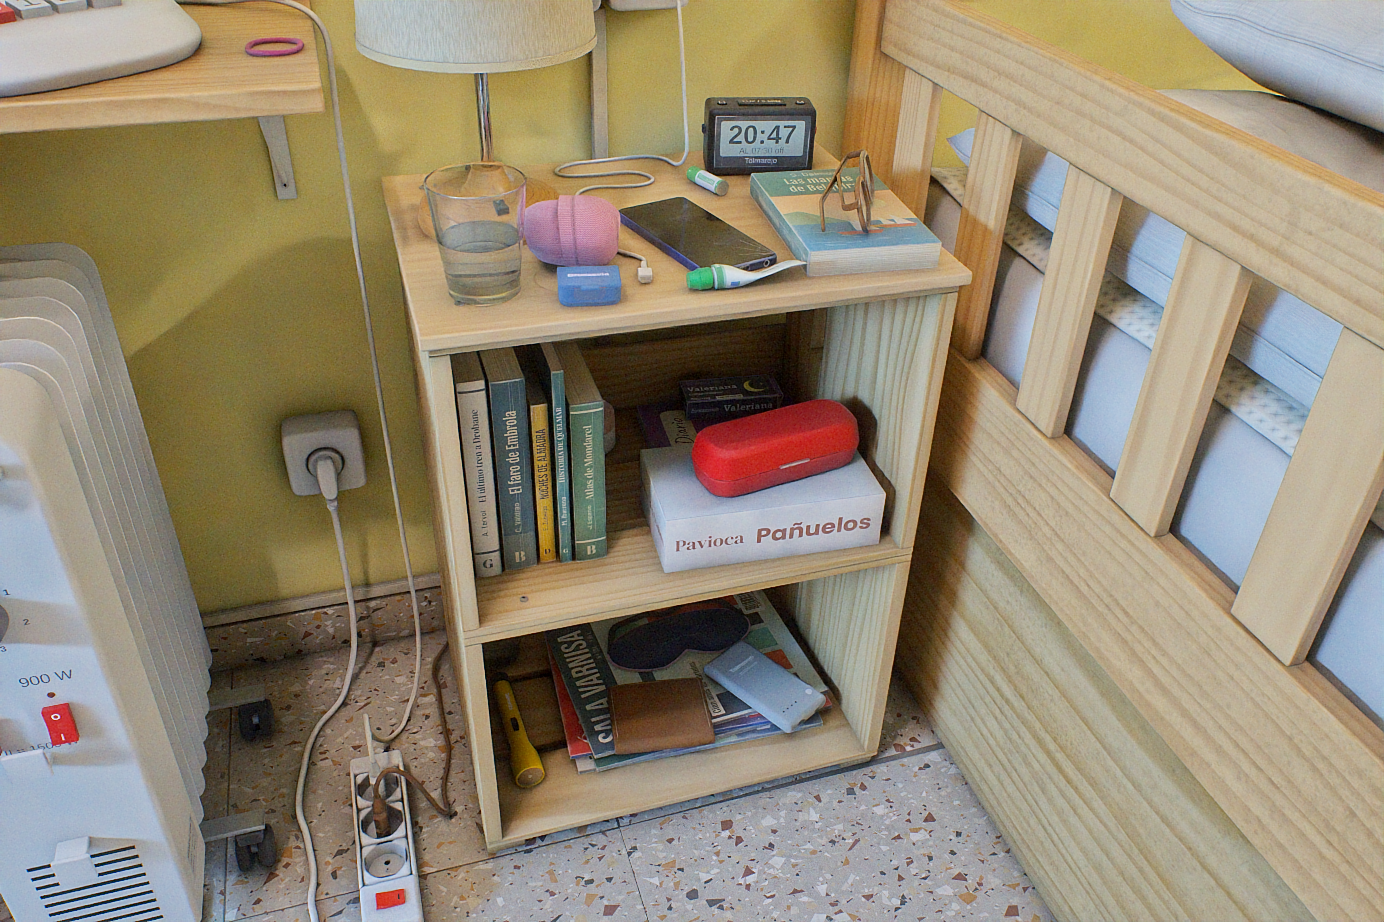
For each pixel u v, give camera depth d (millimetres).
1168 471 813
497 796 1107
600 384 1262
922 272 919
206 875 1137
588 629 1377
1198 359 767
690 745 1218
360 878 1091
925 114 1070
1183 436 793
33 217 1038
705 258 909
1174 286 779
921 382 993
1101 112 819
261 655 1378
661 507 1033
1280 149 691
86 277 942
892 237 922
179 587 1135
